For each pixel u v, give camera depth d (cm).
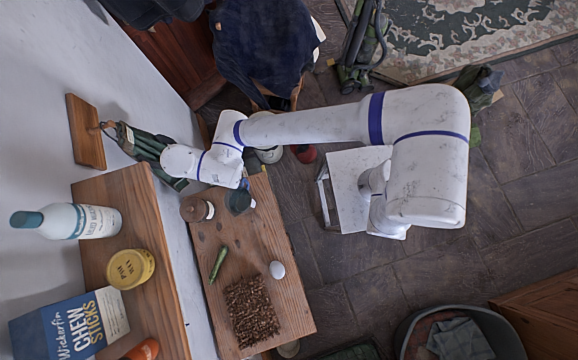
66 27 67.5
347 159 122.1
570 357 122.2
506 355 148.0
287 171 189.2
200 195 102.6
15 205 40.0
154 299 46.6
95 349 37.6
